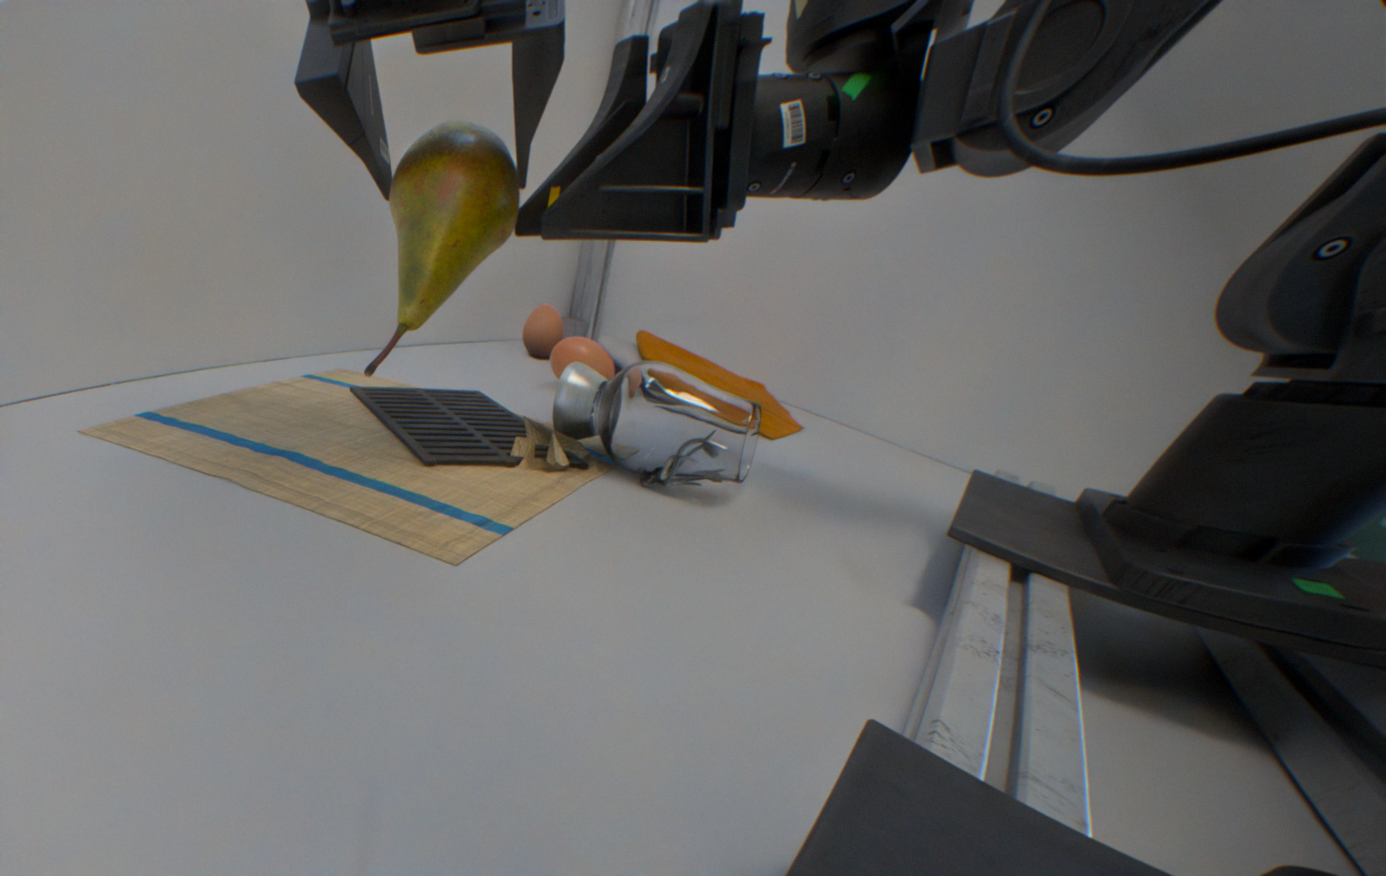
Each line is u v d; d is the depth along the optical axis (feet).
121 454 1.196
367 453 1.262
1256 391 0.807
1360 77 1.297
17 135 1.163
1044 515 1.037
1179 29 0.794
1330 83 1.319
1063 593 0.779
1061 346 1.673
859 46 0.900
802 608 0.938
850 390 2.143
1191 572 0.744
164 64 1.269
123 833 0.530
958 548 1.282
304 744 0.629
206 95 1.366
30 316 1.382
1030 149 0.705
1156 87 1.444
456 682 0.721
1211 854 0.579
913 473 1.785
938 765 0.419
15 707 0.636
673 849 0.556
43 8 1.076
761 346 2.315
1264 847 0.594
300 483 1.117
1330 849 0.601
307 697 0.683
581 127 2.227
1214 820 0.623
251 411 1.436
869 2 0.855
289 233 1.712
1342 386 0.739
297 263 1.778
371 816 0.566
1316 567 0.794
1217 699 0.850
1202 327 1.503
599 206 0.976
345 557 0.925
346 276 1.908
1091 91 0.754
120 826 0.535
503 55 1.837
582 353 1.800
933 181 1.737
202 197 1.501
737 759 0.654
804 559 1.091
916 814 0.378
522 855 0.543
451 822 0.567
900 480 1.681
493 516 1.071
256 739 0.629
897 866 0.343
